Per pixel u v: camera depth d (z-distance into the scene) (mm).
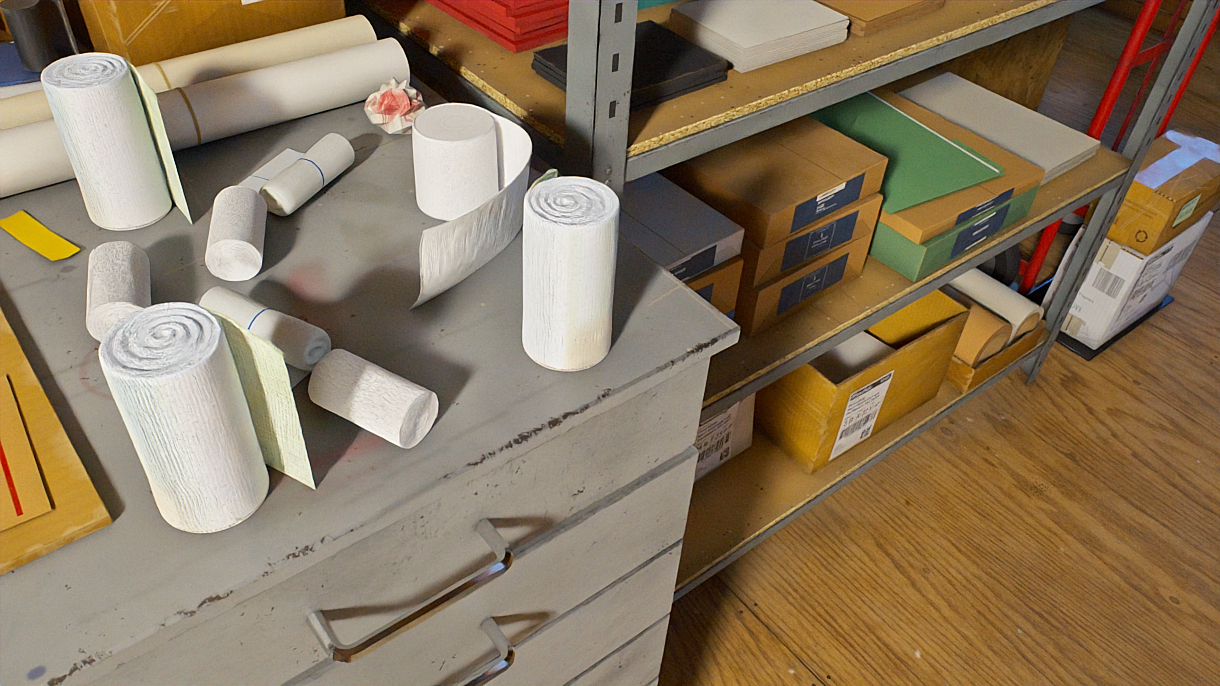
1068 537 1611
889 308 1272
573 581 639
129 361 388
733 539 1423
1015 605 1503
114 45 734
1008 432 1791
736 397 1136
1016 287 2137
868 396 1479
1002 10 1039
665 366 551
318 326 560
